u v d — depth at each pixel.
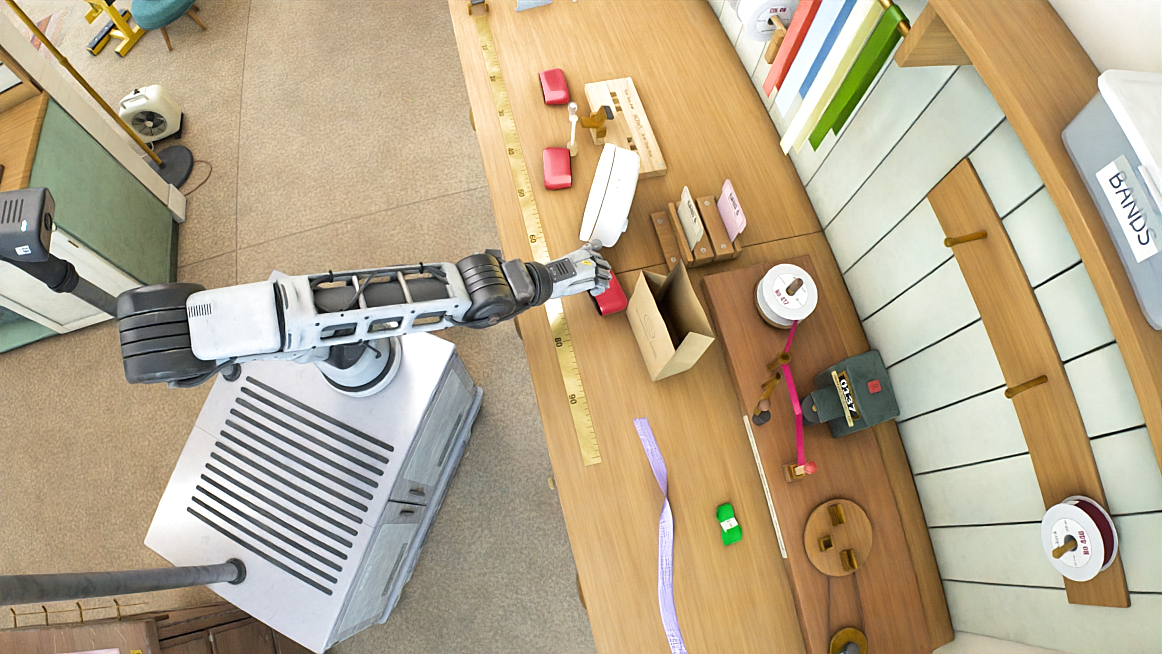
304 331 0.621
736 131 1.106
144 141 2.151
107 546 1.668
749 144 1.096
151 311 0.541
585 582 0.846
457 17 1.208
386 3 2.431
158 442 1.791
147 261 1.767
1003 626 0.675
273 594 1.082
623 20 1.204
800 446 0.837
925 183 0.722
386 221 2.053
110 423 1.809
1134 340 0.319
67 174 1.360
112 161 1.605
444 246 2.020
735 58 1.172
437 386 1.234
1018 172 0.550
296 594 1.084
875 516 0.842
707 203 1.011
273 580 1.091
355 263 2.001
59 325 1.760
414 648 1.605
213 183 2.123
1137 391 0.321
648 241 1.025
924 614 0.815
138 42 2.430
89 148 1.478
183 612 1.298
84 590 0.633
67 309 1.697
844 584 0.810
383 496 1.152
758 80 1.121
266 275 1.989
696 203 1.019
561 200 1.051
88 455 1.769
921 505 0.888
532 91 1.134
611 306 0.952
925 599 0.823
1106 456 0.485
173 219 2.022
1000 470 0.670
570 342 0.965
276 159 2.151
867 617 0.791
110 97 2.311
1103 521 0.474
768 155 1.088
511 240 1.025
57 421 1.806
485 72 1.152
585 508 0.882
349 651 1.596
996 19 0.417
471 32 1.191
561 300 0.989
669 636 0.818
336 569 1.101
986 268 0.633
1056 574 0.569
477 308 0.744
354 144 2.166
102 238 1.515
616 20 1.204
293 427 1.193
